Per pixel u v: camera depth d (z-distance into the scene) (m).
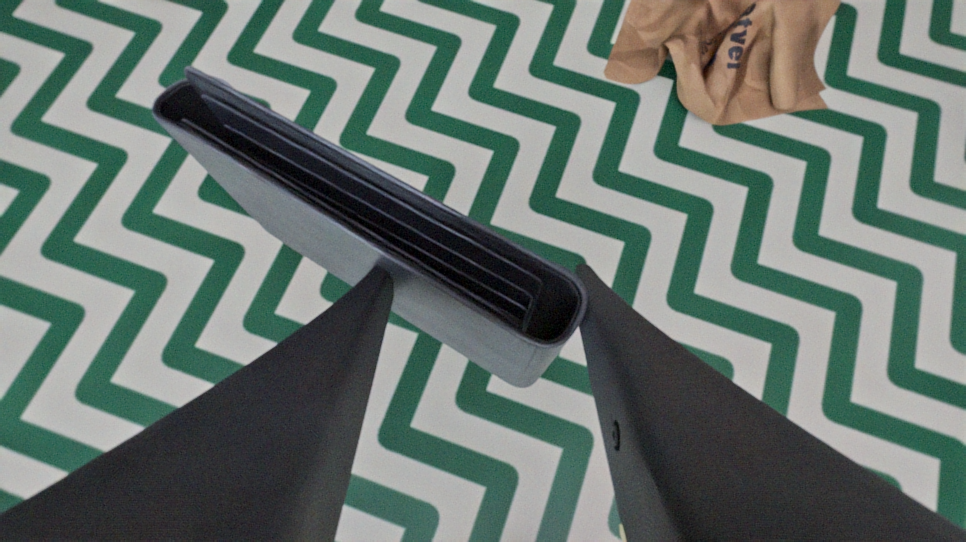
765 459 0.081
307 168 0.153
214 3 0.533
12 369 0.415
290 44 0.520
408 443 0.406
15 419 0.403
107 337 0.425
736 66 0.483
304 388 0.096
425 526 0.388
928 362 0.439
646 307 0.446
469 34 0.531
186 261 0.447
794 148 0.500
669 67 0.525
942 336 0.446
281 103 0.498
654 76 0.497
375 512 0.390
